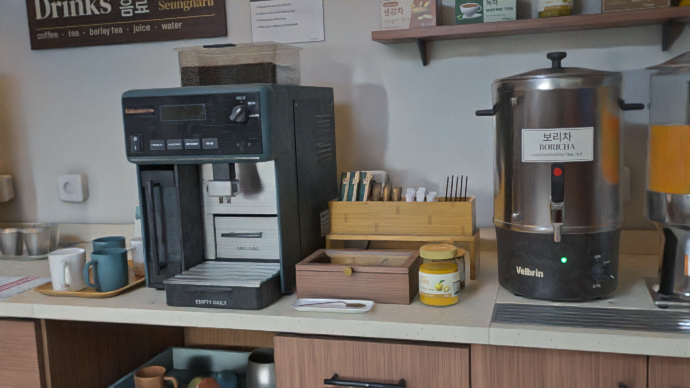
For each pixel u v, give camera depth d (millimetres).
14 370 1487
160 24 1912
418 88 1740
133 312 1347
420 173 1770
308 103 1508
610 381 1124
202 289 1304
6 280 1616
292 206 1418
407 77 1744
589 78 1188
